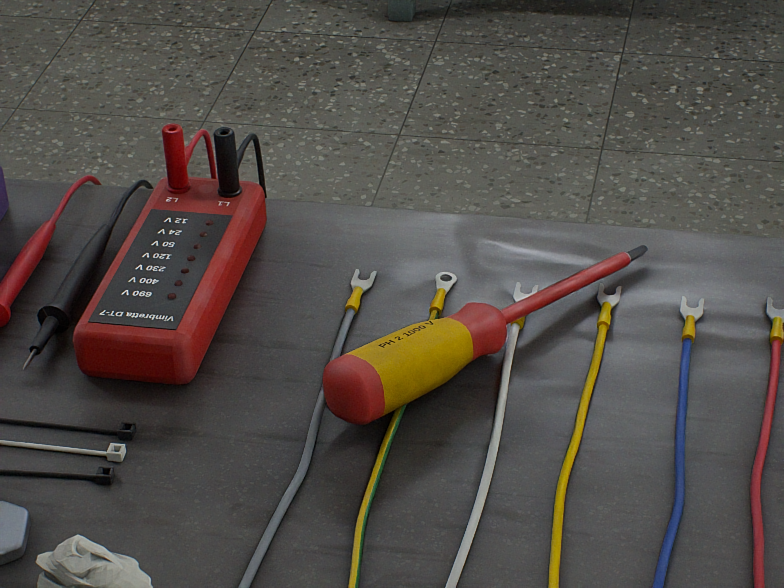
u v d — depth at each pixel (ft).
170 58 9.839
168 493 2.749
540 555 2.612
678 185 8.629
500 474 2.756
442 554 2.621
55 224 3.360
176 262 3.066
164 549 2.651
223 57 9.826
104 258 3.264
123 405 2.924
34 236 3.255
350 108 9.332
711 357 2.968
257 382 2.959
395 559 2.616
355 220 3.334
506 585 2.566
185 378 2.935
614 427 2.835
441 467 2.774
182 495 2.744
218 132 3.175
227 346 3.040
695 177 8.680
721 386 2.906
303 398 2.921
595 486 2.726
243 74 9.664
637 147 8.920
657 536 2.635
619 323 3.051
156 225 3.160
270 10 10.254
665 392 2.899
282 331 3.068
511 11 10.135
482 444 2.814
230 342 3.049
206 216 3.177
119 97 9.514
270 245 3.278
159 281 3.023
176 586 2.589
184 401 2.926
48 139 9.192
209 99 9.461
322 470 2.778
